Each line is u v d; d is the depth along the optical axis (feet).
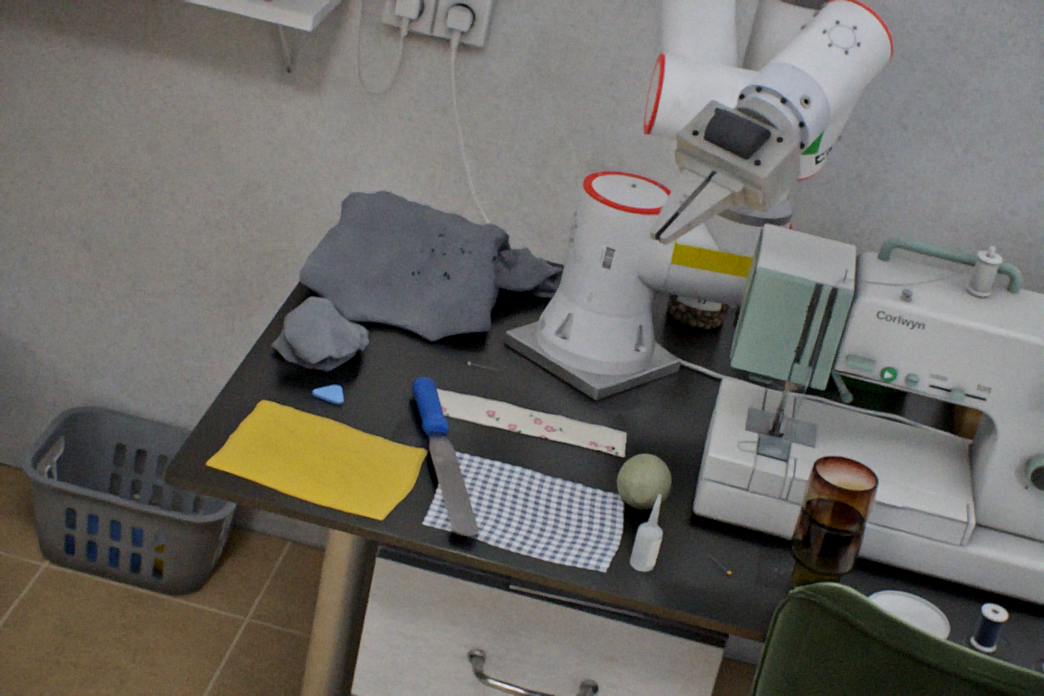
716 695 10.002
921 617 6.602
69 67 9.511
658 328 8.249
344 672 8.098
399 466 6.829
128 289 9.997
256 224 9.705
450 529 6.532
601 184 7.543
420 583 6.807
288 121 9.432
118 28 9.376
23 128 9.700
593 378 7.596
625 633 6.748
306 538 10.475
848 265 6.787
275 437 6.838
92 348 10.189
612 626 6.745
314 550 10.455
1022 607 6.816
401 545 6.453
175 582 9.785
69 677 9.127
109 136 9.636
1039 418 6.662
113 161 9.692
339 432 6.960
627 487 6.793
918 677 5.783
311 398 7.143
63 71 9.526
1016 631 6.669
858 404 7.979
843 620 5.880
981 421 7.120
